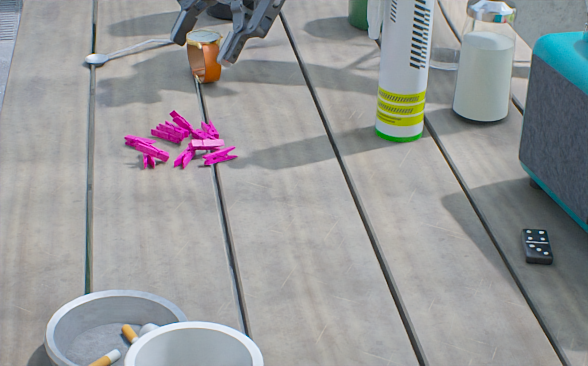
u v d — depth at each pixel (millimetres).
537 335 845
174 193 1026
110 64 1294
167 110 1186
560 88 957
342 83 1265
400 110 1118
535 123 1008
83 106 1187
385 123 1132
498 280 913
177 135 1110
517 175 1084
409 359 814
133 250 936
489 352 825
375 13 1077
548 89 977
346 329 845
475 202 1035
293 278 905
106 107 1187
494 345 833
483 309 875
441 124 1181
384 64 1108
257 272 911
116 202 1007
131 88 1234
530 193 1052
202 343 687
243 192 1030
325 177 1062
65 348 798
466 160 1109
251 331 838
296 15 1461
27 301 861
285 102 1212
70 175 1049
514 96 1256
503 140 1153
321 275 911
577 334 850
